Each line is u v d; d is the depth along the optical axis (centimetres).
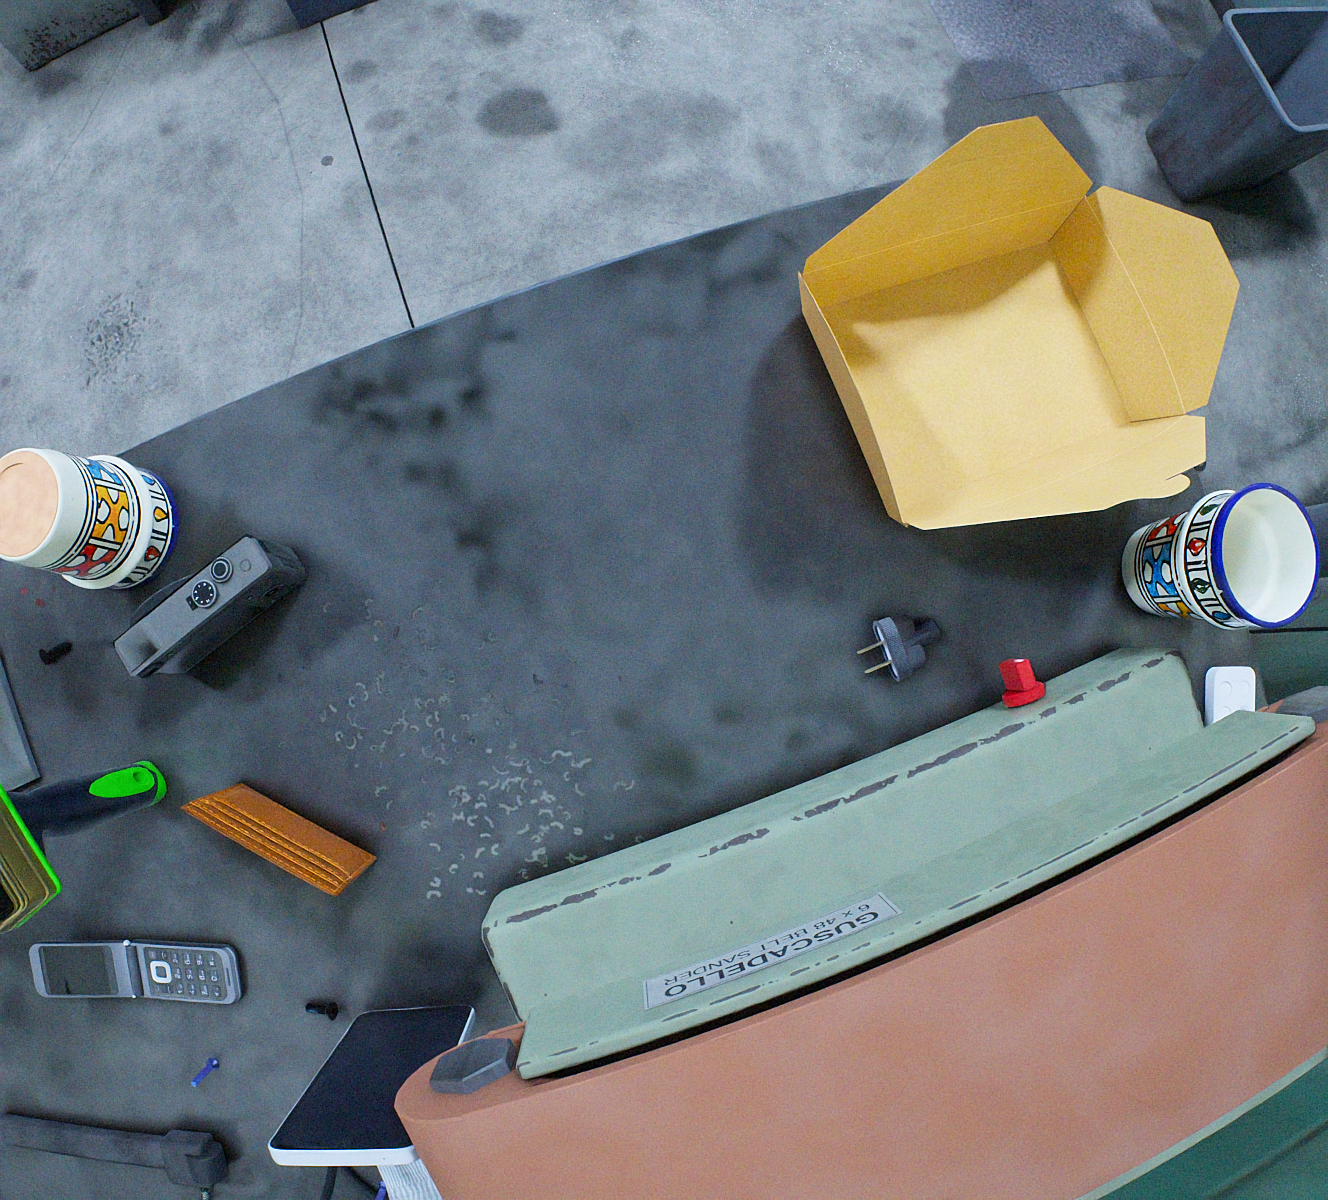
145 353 140.7
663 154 144.8
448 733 50.0
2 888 29.7
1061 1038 29.4
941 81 147.3
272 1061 48.6
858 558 51.1
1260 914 29.8
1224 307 42.0
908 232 46.0
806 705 50.6
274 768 49.6
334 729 49.8
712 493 51.1
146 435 140.0
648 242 143.8
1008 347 52.0
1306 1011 29.6
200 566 50.1
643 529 50.9
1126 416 52.0
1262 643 134.8
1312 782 30.1
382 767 49.8
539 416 51.0
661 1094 28.9
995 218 47.4
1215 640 51.5
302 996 48.9
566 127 144.6
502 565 50.6
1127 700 44.1
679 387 51.3
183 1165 45.8
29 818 35.5
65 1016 48.2
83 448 139.6
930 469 51.4
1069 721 43.9
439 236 143.0
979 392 51.8
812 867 43.2
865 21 147.6
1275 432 145.6
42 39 135.8
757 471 51.2
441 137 144.0
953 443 51.5
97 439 139.7
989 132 37.9
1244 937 29.7
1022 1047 29.3
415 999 49.1
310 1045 48.7
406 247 142.8
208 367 140.9
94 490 41.4
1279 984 29.7
